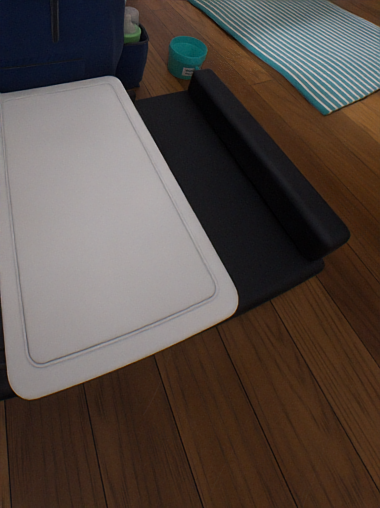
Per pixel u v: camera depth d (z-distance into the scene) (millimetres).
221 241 316
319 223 277
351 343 253
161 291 230
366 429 194
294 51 751
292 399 221
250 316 287
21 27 440
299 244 295
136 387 238
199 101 497
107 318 212
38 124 398
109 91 458
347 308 282
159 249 261
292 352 254
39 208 296
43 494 173
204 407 222
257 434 202
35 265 247
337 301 290
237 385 235
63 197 309
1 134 380
